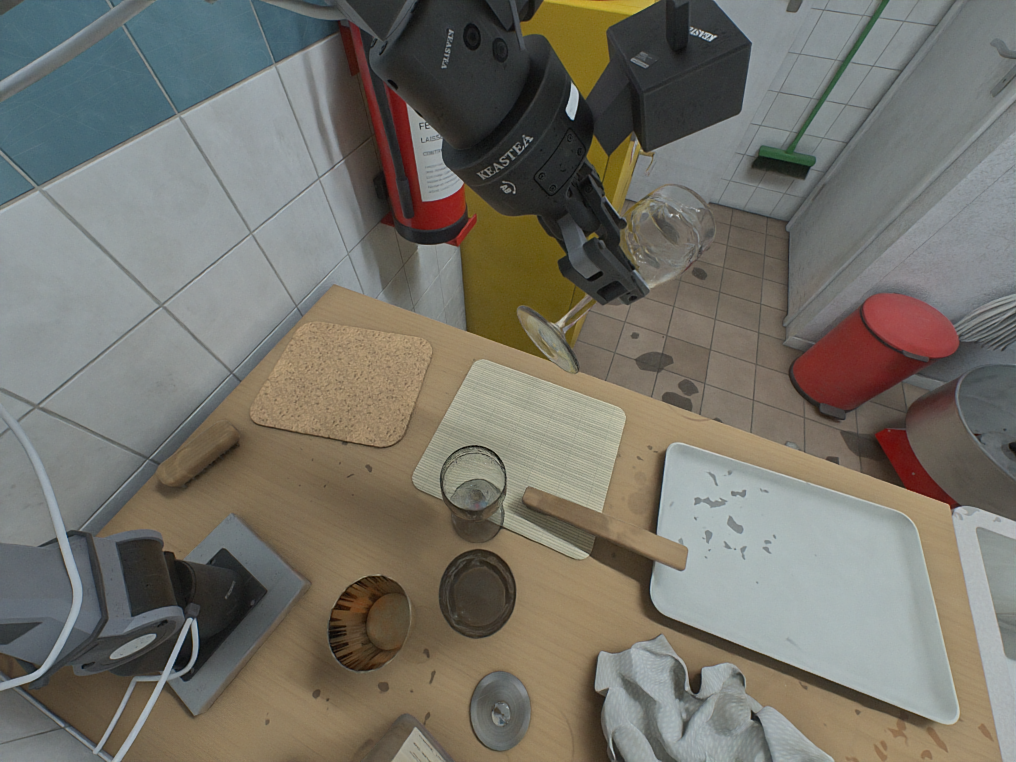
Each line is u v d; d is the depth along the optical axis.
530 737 0.373
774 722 0.352
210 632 0.384
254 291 0.573
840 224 1.700
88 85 0.341
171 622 0.303
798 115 1.904
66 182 0.350
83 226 0.371
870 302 1.367
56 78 0.323
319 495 0.494
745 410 1.592
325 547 0.461
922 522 0.490
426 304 1.134
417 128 0.578
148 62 0.373
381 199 0.773
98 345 0.416
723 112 0.183
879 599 0.439
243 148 0.486
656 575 0.444
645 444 0.540
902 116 1.538
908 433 1.285
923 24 1.542
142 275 0.431
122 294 0.420
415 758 0.303
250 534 0.451
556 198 0.210
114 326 0.423
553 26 0.690
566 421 0.554
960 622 0.431
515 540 0.469
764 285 1.995
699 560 0.458
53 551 0.258
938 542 0.477
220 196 0.480
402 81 0.166
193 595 0.344
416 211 0.696
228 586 0.392
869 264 1.395
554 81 0.177
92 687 0.387
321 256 0.675
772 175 2.141
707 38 0.169
